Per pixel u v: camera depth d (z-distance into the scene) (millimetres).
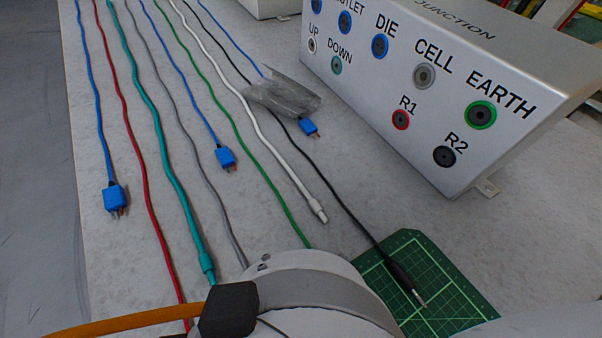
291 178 294
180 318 57
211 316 52
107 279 214
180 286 215
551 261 254
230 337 52
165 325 198
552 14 446
